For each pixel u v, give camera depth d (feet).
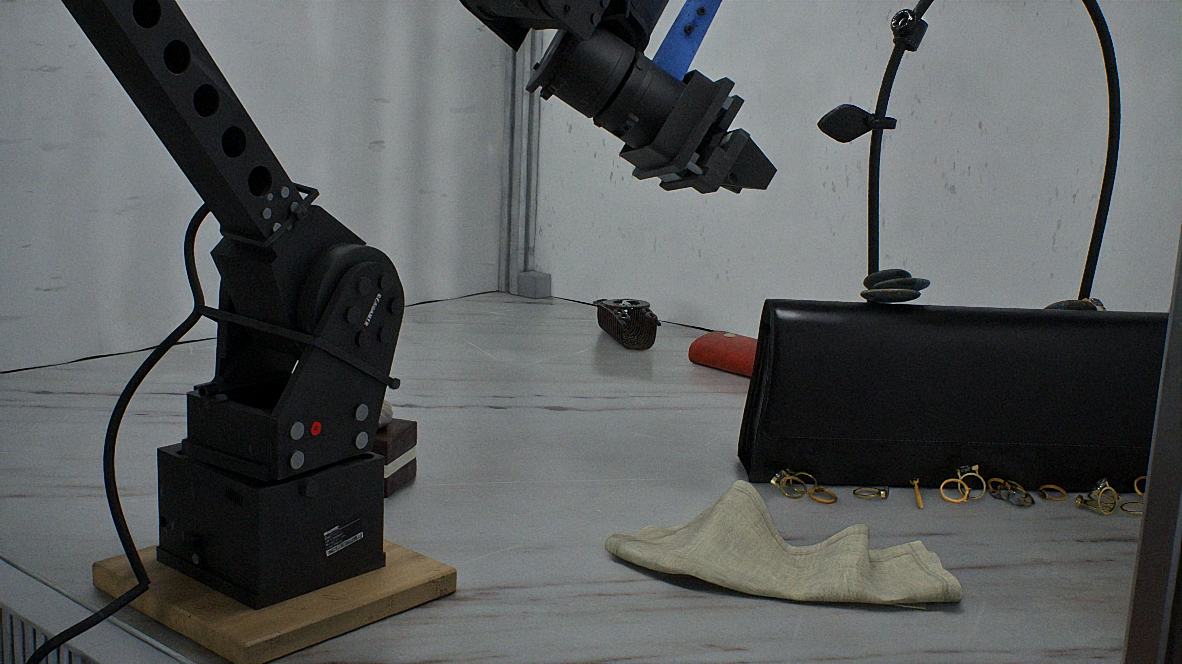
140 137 4.253
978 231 4.306
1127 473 3.430
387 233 5.068
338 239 2.576
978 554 3.007
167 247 4.414
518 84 5.294
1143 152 3.925
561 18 2.924
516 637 2.513
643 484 3.353
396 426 3.260
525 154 5.356
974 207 4.304
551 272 5.458
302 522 2.502
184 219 4.436
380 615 2.549
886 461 3.394
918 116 4.361
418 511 3.110
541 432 3.725
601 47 3.119
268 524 2.445
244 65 4.487
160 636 2.454
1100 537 3.140
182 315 4.494
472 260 5.410
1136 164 3.941
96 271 4.241
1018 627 2.651
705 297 5.018
